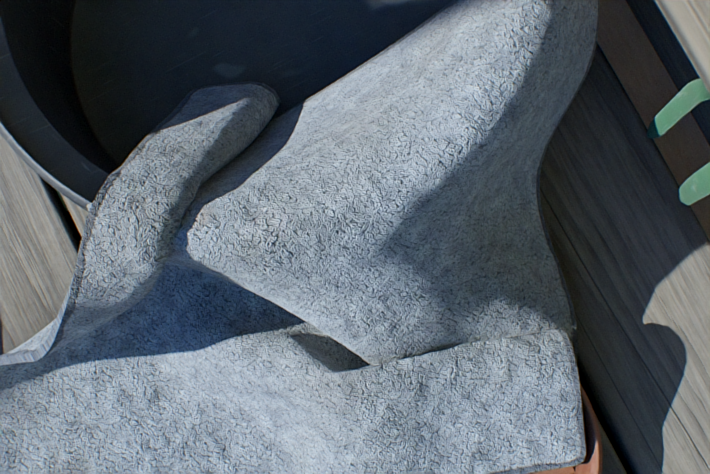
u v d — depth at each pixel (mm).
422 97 520
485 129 504
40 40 589
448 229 530
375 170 501
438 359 571
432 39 547
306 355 573
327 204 498
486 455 587
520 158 564
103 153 618
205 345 593
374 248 509
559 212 636
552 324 591
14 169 636
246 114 572
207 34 643
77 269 498
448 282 545
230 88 599
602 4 811
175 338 607
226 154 541
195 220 498
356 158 508
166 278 608
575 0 529
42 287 627
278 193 506
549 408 581
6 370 599
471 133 502
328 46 642
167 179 504
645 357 626
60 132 534
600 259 633
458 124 503
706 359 626
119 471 607
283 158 538
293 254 500
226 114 567
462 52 520
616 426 621
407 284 533
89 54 640
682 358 626
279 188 508
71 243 631
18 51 546
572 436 587
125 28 642
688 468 618
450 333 568
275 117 615
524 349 578
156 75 639
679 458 619
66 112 591
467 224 541
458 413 578
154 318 614
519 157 562
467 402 576
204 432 613
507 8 514
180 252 500
